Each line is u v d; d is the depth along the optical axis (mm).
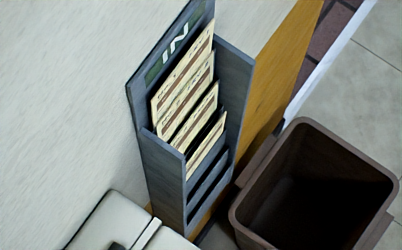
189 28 842
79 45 624
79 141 775
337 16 2517
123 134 902
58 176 785
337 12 2519
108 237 983
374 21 2515
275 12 1250
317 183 2329
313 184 2356
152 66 808
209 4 856
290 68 1824
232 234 2391
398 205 2410
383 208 1984
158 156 974
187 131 1052
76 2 569
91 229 985
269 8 1189
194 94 999
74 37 605
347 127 2453
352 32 2507
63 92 656
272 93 1817
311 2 1502
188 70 912
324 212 2399
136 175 1093
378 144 2444
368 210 2157
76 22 591
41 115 645
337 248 2231
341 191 2269
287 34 1486
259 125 1975
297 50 1741
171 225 1378
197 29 876
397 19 2516
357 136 2448
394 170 2430
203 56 936
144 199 1251
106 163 915
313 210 2400
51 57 590
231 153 1314
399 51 2498
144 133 925
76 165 816
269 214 2396
